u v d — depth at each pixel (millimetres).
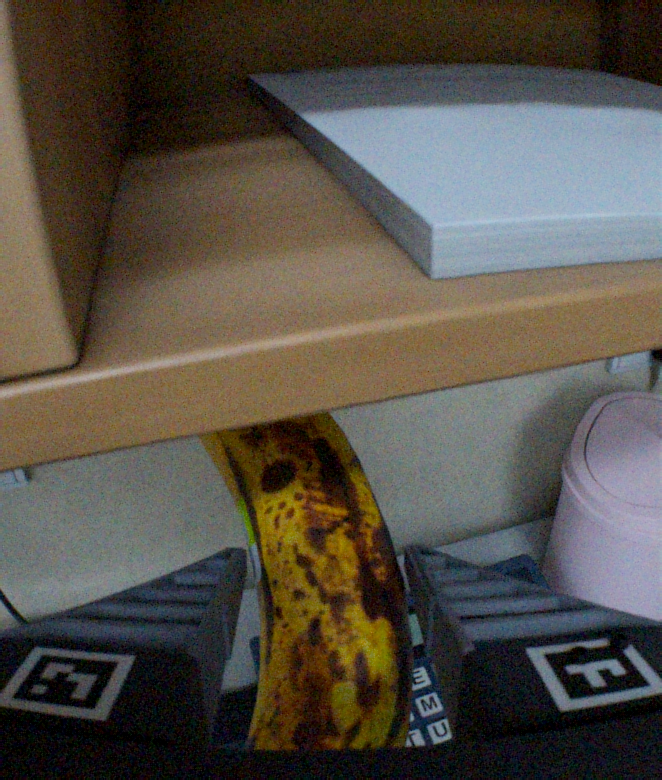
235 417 77
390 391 80
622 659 87
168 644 107
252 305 80
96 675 88
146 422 74
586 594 424
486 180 97
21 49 52
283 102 190
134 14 277
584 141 127
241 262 93
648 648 90
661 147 126
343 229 103
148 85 301
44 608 499
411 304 78
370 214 109
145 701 82
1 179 56
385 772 62
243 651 455
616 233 84
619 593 405
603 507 383
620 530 375
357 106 171
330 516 150
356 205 114
